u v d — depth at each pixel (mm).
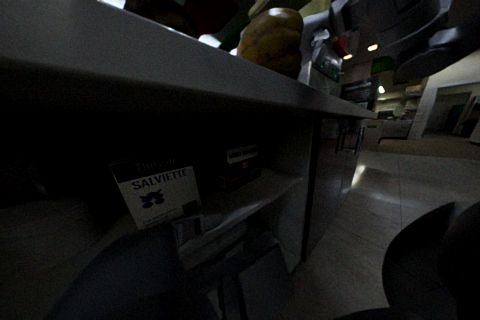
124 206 286
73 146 345
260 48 124
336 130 427
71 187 177
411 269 187
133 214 179
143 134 437
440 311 174
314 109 189
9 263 167
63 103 88
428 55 192
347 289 489
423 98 3910
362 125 747
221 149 284
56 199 160
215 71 81
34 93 65
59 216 160
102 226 209
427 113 3921
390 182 1336
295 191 438
